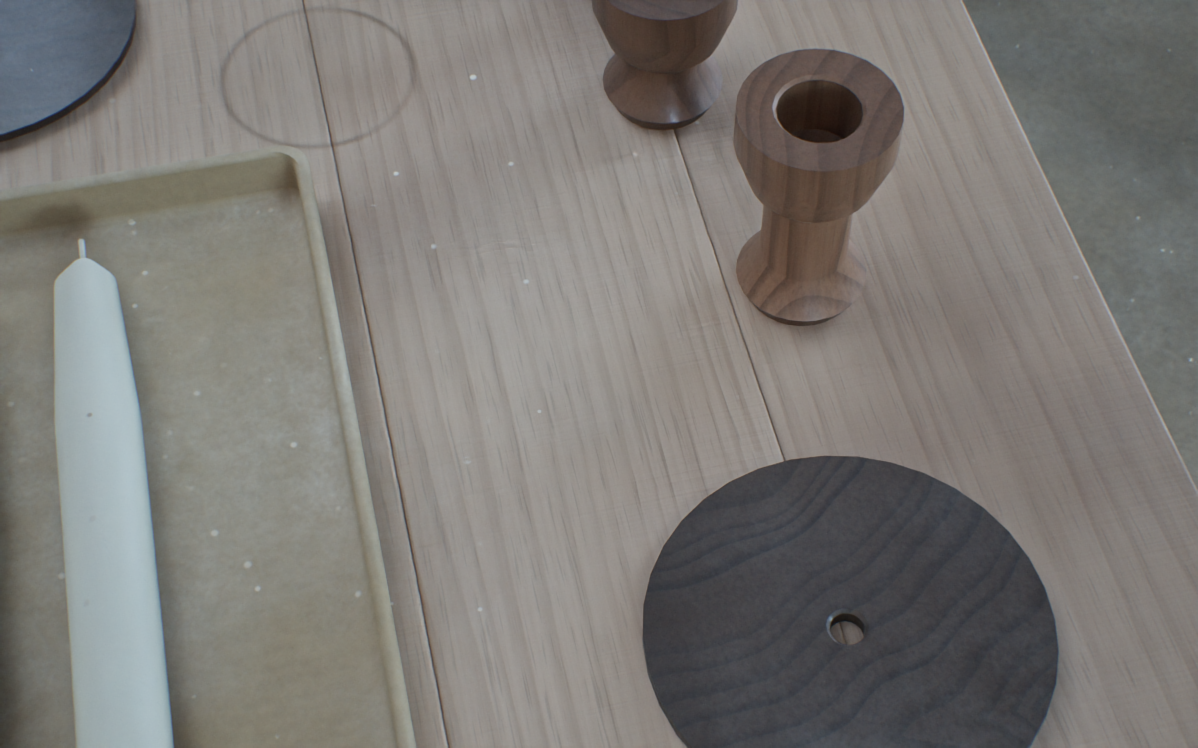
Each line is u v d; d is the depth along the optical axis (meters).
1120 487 0.509
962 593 0.484
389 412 0.525
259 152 0.550
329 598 0.487
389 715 0.466
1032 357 0.533
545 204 0.567
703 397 0.526
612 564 0.496
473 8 0.615
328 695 0.471
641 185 0.571
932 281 0.549
